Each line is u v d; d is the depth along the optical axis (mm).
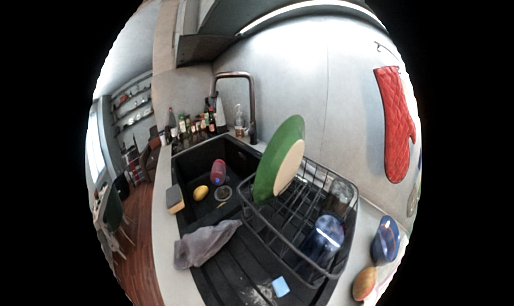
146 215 1086
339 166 348
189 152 642
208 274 171
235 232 265
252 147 624
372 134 204
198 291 128
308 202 325
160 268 137
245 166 654
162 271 133
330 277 81
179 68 694
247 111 710
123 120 1402
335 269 139
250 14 268
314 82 332
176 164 569
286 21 287
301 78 367
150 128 2104
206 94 988
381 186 192
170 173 465
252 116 602
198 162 705
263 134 659
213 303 114
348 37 146
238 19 297
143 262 518
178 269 147
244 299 135
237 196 354
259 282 165
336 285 108
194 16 260
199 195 540
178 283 129
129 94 1342
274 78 468
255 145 657
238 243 242
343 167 334
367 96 184
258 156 546
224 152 827
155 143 2084
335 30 169
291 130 203
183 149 673
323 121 359
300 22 249
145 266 496
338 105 289
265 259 207
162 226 239
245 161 638
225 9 215
